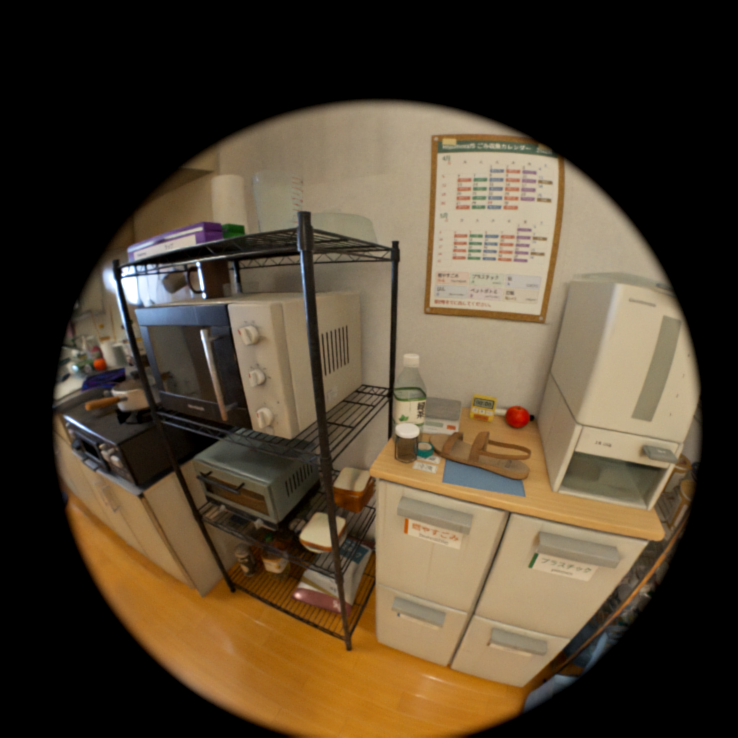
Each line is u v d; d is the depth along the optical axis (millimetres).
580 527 486
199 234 494
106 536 1375
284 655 961
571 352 550
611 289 370
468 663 834
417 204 698
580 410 454
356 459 1177
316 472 1008
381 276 819
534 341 743
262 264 941
